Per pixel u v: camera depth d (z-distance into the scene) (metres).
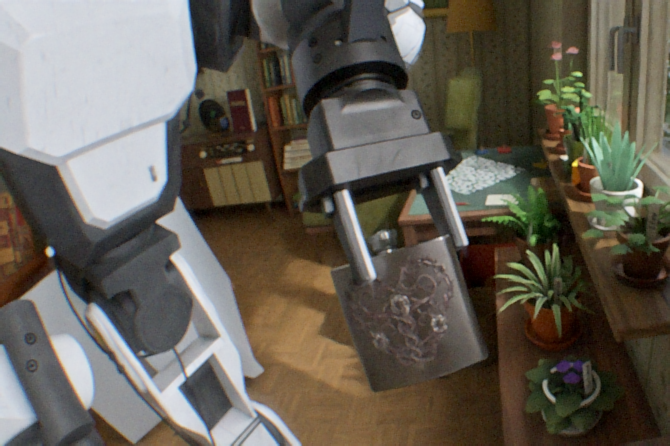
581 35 1.561
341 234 0.252
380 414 1.362
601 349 0.893
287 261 2.286
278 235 2.590
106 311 0.321
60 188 0.213
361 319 0.263
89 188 0.244
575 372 0.717
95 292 0.322
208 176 2.430
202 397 0.465
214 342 0.469
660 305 0.664
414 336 0.267
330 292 2.030
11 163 0.163
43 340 0.121
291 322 1.779
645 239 0.697
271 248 2.421
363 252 0.246
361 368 1.563
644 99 1.038
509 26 2.854
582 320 0.983
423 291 0.272
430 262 0.276
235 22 0.439
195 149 2.317
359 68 0.257
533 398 0.659
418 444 1.263
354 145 0.251
